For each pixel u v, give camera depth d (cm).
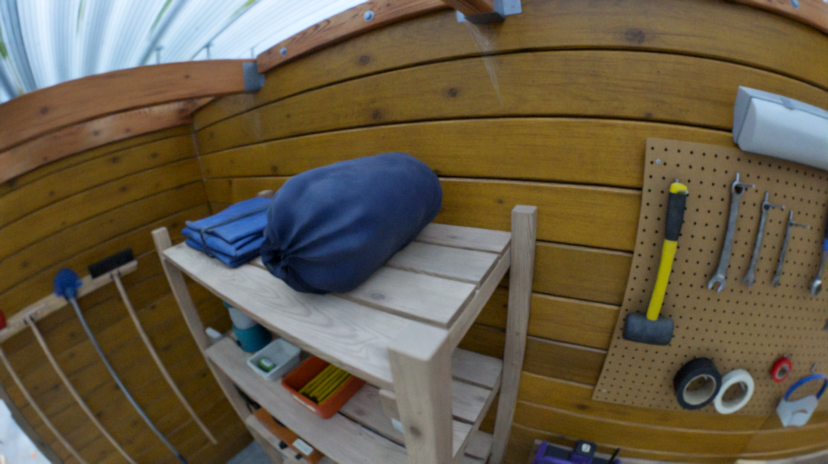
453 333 40.3
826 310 22.7
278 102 90.5
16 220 56.8
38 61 26.6
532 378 75.1
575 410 70.8
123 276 107.7
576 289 61.3
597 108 47.6
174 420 125.7
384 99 70.4
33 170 62.5
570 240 58.8
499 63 54.0
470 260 53.9
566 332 65.6
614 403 63.6
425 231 69.4
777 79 24.0
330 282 42.4
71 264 83.5
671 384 51.3
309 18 75.6
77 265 86.3
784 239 30.0
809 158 21.0
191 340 140.7
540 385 74.5
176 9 41.7
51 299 72.0
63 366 73.8
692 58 34.2
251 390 70.8
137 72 56.9
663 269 44.3
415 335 27.4
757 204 32.9
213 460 144.1
